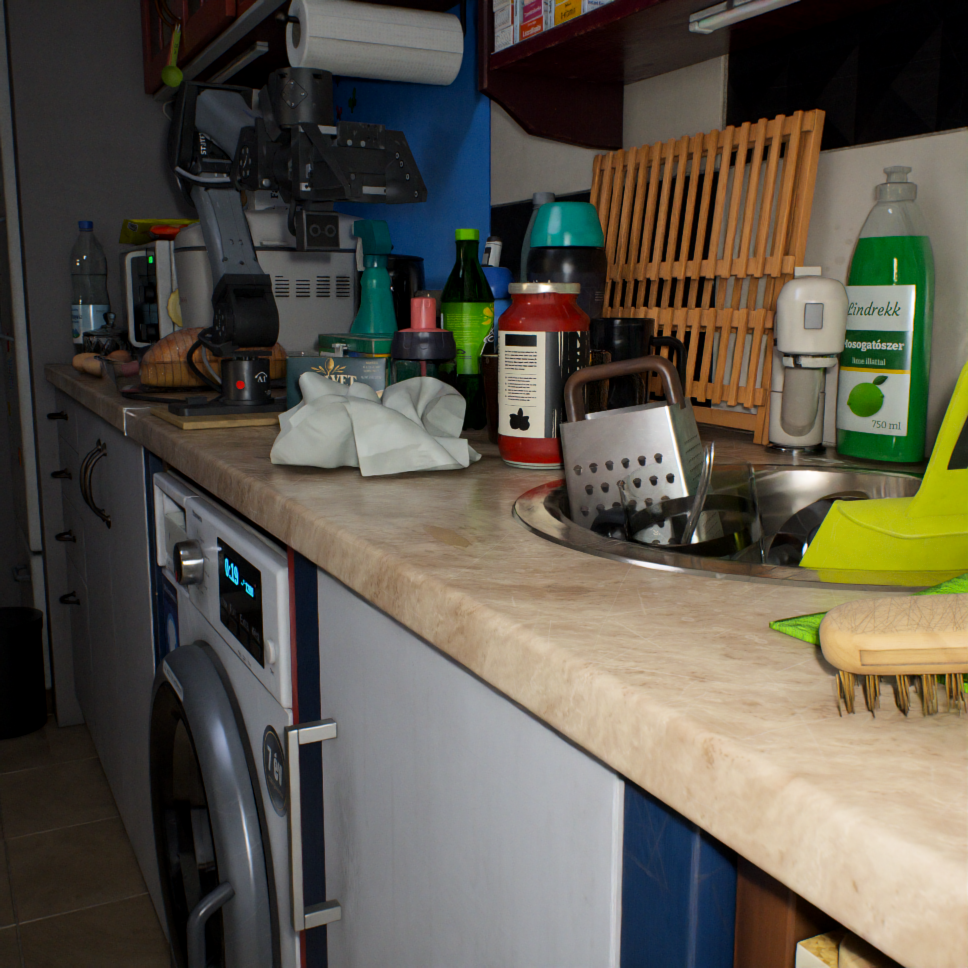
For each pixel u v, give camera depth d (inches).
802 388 37.45
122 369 76.77
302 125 40.91
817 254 44.06
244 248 53.92
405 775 27.19
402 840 27.74
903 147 39.82
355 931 31.82
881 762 13.96
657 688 16.61
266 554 38.61
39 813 89.28
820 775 13.57
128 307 89.89
